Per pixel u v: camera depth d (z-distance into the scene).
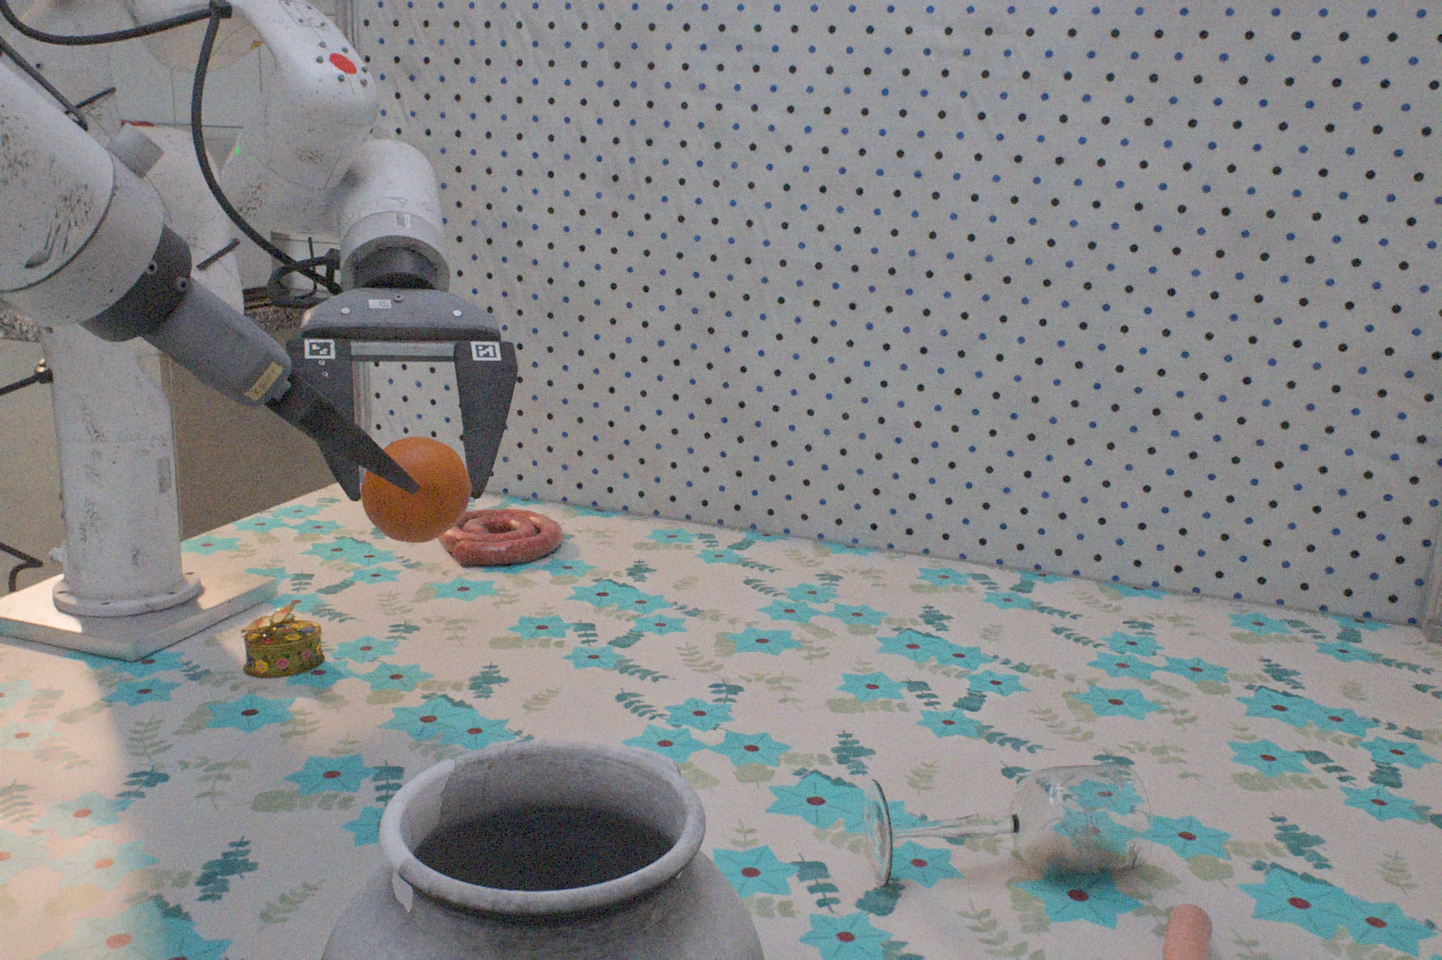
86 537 1.156
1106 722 1.072
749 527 1.543
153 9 0.956
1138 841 0.818
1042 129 1.330
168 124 2.488
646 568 1.400
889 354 1.438
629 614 1.266
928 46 1.350
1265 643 1.258
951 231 1.384
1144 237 1.320
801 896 0.810
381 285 0.895
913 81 1.363
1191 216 1.300
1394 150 1.227
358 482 0.786
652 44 1.450
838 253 1.431
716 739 1.014
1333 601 1.337
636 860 0.667
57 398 1.133
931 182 1.380
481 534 1.427
